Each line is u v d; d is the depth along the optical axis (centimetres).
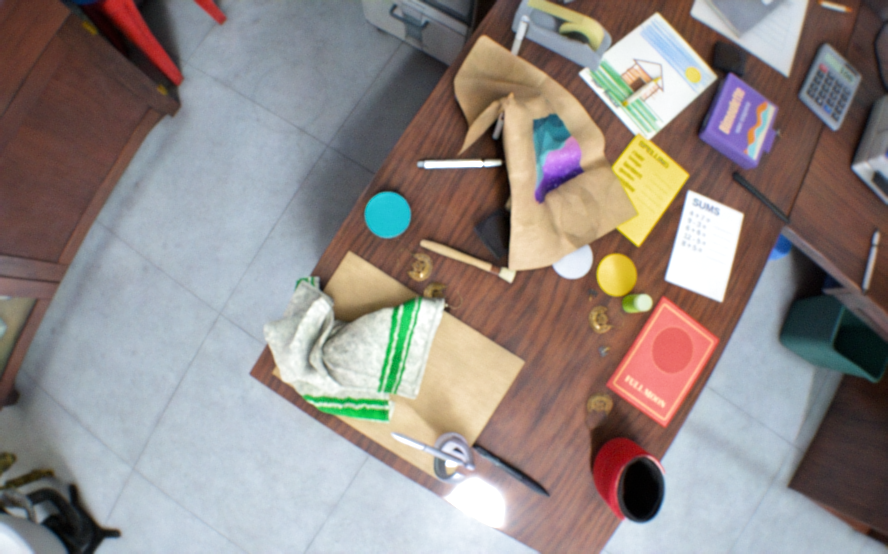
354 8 155.9
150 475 144.6
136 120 135.4
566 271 73.9
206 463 145.0
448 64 144.8
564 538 71.1
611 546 142.8
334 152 152.1
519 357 73.2
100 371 147.1
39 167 109.2
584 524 71.2
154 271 149.5
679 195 75.0
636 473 71.4
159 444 145.4
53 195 119.3
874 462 114.2
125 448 145.3
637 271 74.1
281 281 149.2
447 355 72.9
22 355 136.5
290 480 144.7
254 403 146.5
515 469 71.9
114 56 111.8
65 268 138.7
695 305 73.7
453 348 72.9
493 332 73.5
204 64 154.7
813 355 134.6
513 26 75.6
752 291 73.8
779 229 74.6
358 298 73.5
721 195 75.0
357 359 66.9
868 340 128.3
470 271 74.1
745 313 148.2
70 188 124.4
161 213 150.9
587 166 74.8
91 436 145.5
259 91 153.8
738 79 73.4
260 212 150.8
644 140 75.3
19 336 132.4
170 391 146.7
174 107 150.6
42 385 146.7
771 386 146.4
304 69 154.3
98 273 149.5
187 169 151.9
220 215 150.8
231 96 153.7
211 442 145.6
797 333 137.1
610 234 74.5
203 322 148.3
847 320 138.0
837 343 141.2
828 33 77.5
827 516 142.5
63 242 132.9
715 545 142.4
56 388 146.6
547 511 71.4
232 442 145.6
